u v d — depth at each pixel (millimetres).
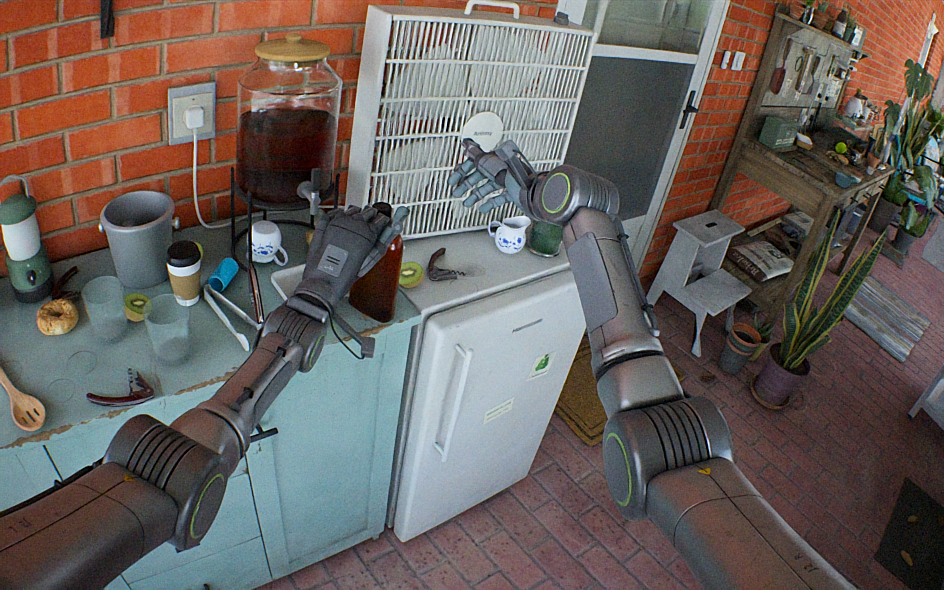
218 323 952
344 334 998
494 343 1227
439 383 1180
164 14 878
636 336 574
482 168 822
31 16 697
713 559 348
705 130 2371
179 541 424
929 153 6025
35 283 851
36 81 770
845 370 2689
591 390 2259
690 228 2470
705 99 2232
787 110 2753
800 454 2133
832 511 1883
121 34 843
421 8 1061
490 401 1361
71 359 795
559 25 1181
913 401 2566
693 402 509
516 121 1257
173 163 1065
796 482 1998
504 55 1182
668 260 2579
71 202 946
